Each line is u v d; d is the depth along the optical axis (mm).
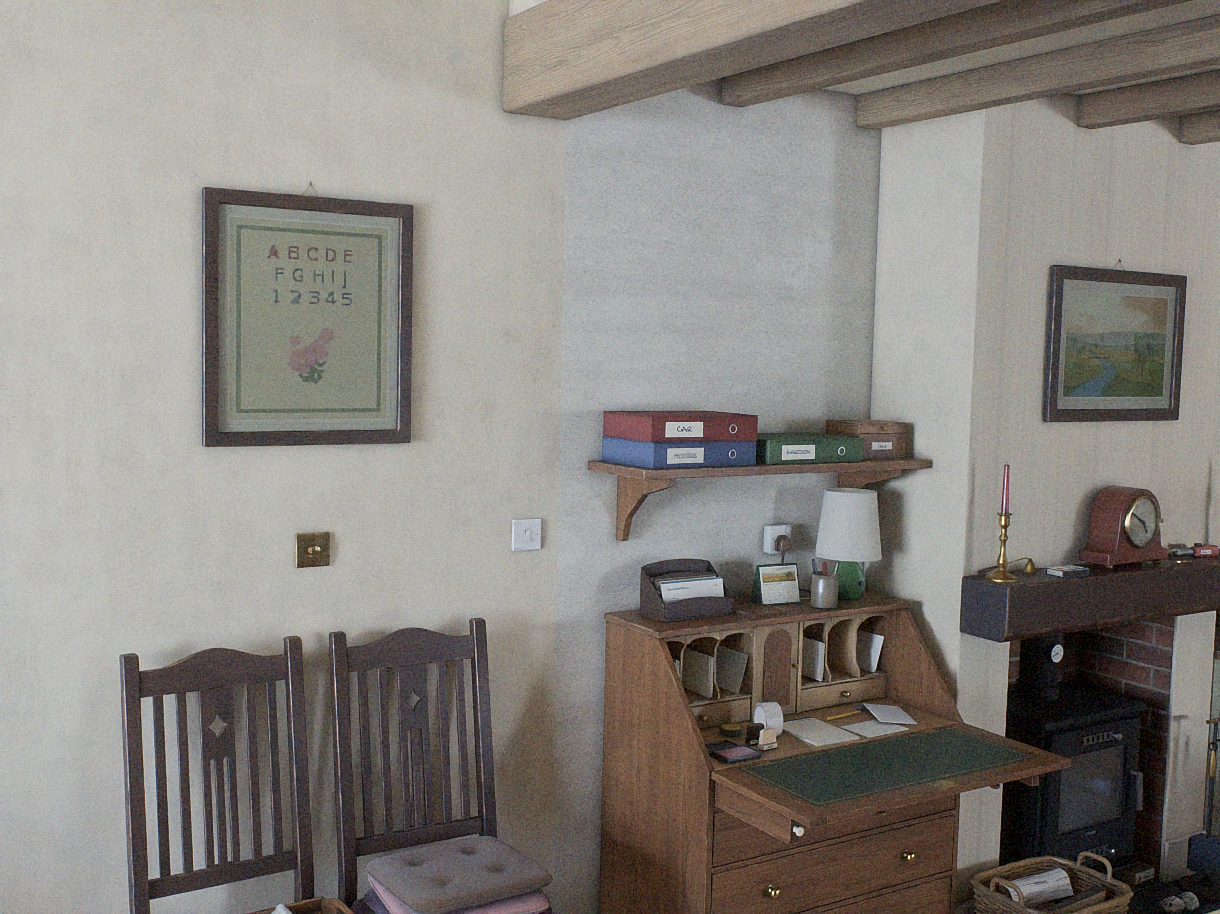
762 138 3789
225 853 2948
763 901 3332
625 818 3534
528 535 3456
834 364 4010
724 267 3752
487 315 3352
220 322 2974
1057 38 3215
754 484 3876
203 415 2960
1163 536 4297
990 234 3736
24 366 2768
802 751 3378
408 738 3326
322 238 3088
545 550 3503
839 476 4047
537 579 3496
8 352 2749
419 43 3192
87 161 2803
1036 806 4069
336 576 3186
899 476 3852
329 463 3153
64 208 2786
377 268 3169
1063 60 3318
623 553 3641
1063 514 4011
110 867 2948
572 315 3490
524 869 2981
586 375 3529
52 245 2779
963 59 3466
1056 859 3948
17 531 2787
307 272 3075
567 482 3523
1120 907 3675
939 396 3850
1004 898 3646
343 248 3118
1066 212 3907
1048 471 3957
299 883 3025
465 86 3268
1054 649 4281
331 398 3132
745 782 3124
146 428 2914
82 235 2810
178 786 3017
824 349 3983
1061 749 4067
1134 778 4285
